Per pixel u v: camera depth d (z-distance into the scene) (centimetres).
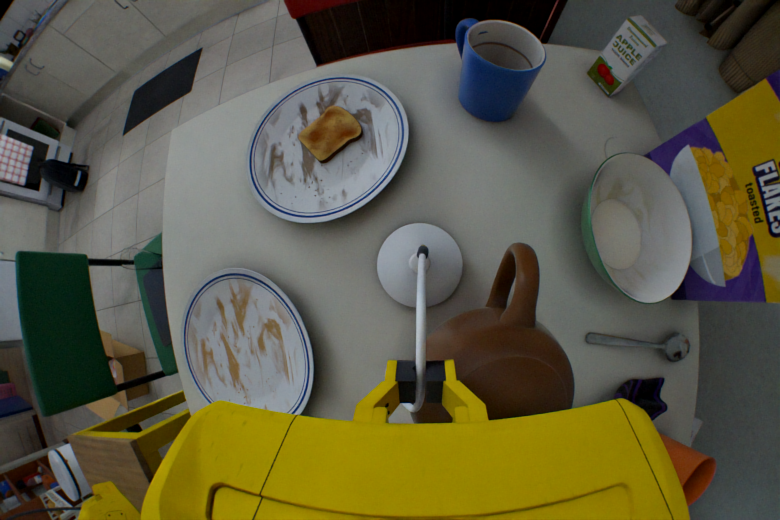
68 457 54.2
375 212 28.8
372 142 28.6
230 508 5.8
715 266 18.4
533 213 27.9
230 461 7.3
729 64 19.7
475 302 27.7
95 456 26.3
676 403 25.2
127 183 115.8
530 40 20.0
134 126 118.5
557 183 28.0
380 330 28.1
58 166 92.6
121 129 120.3
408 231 27.3
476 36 21.3
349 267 28.6
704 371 42.9
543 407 14.5
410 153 29.0
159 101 118.0
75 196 121.1
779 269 10.5
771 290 11.5
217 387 27.6
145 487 25.3
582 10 54.3
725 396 34.8
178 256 30.0
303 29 49.1
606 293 27.0
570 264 27.4
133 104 120.6
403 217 28.6
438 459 8.0
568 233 27.6
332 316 28.4
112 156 119.1
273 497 6.4
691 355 25.5
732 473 26.5
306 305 28.6
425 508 6.4
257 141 28.4
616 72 23.9
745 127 10.9
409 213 28.6
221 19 119.3
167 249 30.2
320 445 8.5
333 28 70.2
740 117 11.0
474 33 20.7
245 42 116.5
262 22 117.1
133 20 79.6
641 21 16.6
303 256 28.9
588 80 28.5
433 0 64.6
